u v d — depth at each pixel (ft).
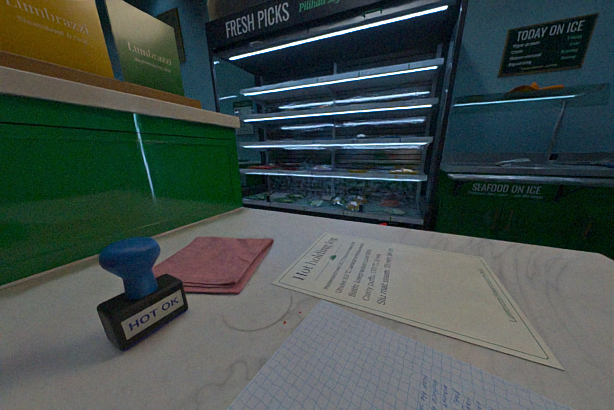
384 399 0.346
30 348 0.440
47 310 0.547
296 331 0.476
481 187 4.318
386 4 3.968
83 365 0.404
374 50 5.598
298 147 7.627
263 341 0.455
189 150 1.133
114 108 0.805
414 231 1.095
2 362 0.410
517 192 4.103
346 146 6.910
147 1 9.219
